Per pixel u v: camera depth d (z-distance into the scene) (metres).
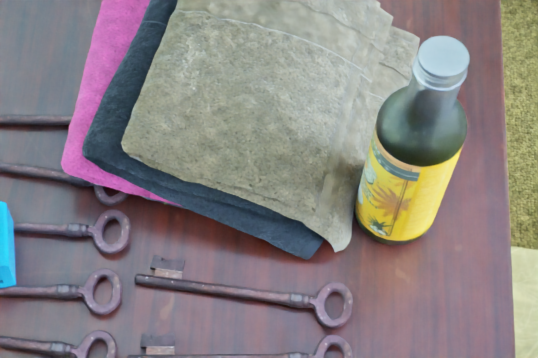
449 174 0.804
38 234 0.877
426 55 0.706
